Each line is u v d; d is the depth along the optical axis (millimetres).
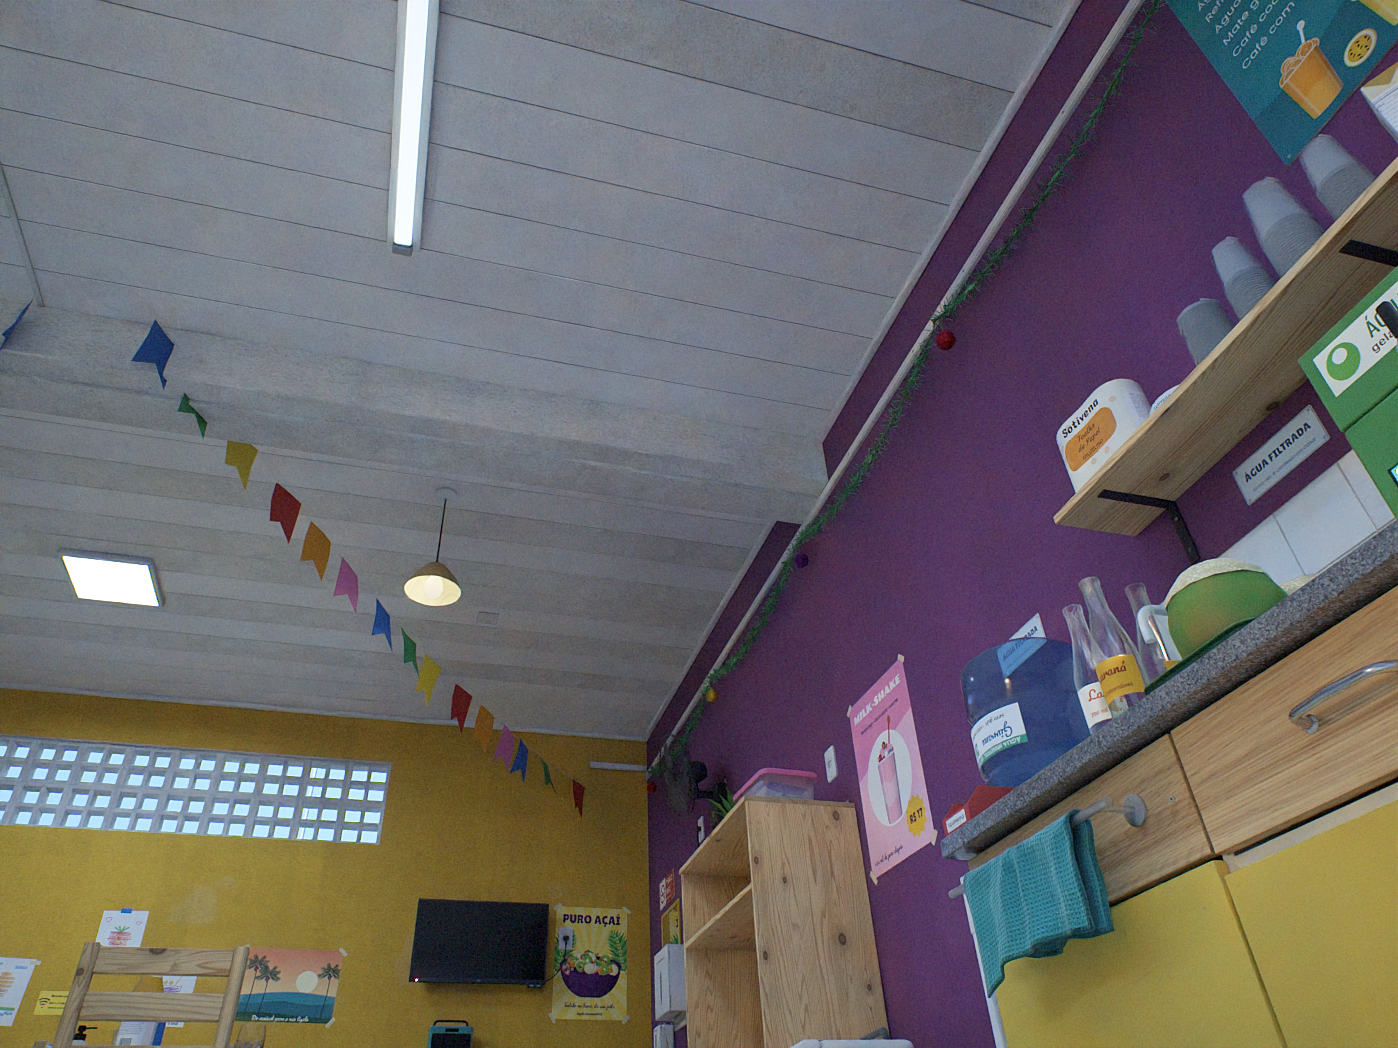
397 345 3562
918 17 2678
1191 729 1151
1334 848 955
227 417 3462
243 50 2679
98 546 4472
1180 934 1125
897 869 2964
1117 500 2028
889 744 3120
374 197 3064
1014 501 2624
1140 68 2355
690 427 3880
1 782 5192
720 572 4845
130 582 4650
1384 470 1171
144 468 4053
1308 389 1762
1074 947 1294
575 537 4560
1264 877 1027
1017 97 2848
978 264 2989
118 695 5574
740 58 2752
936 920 2715
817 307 3496
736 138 2949
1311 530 1709
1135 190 2310
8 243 3148
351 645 5275
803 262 3332
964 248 3089
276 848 5348
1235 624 1090
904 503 3252
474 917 5340
